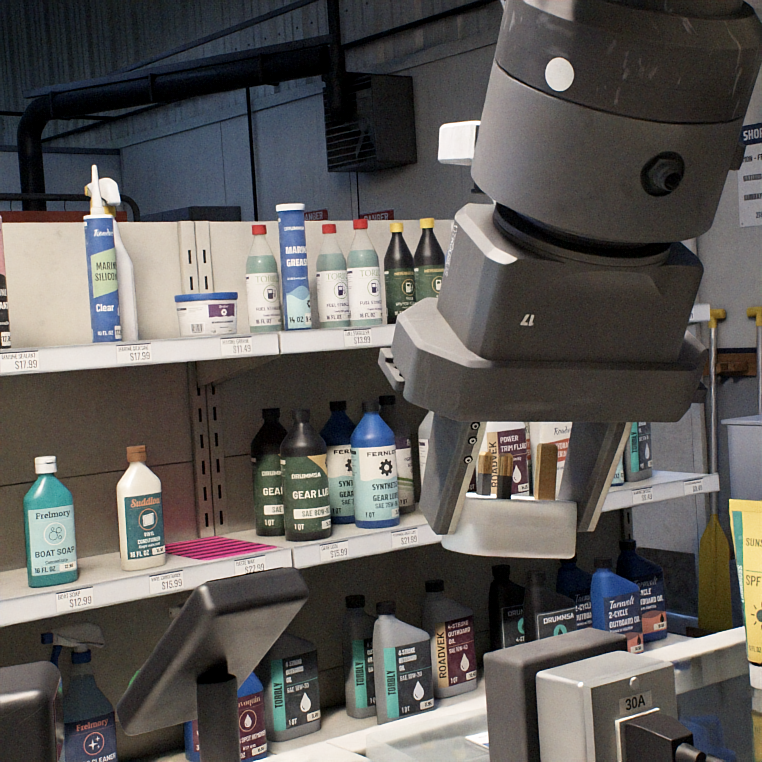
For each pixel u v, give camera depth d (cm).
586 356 51.8
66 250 257.6
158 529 243.7
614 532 342.5
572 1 45.6
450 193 655.9
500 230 51.0
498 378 50.8
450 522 55.5
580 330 51.2
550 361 51.4
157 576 237.1
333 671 292.7
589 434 56.5
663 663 83.9
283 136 761.4
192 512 272.9
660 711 82.7
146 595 236.0
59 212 530.1
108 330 239.7
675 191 47.3
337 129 692.7
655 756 79.4
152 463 267.8
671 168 46.4
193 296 248.0
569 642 86.7
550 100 46.5
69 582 234.0
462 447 53.4
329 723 279.7
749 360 525.8
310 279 289.5
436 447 55.4
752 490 459.1
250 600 93.7
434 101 660.3
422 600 306.9
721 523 544.6
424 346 50.9
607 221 47.3
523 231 50.0
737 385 533.6
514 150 47.9
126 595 233.9
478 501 55.0
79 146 956.1
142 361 235.5
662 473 330.8
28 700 66.1
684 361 53.4
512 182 48.2
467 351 50.9
